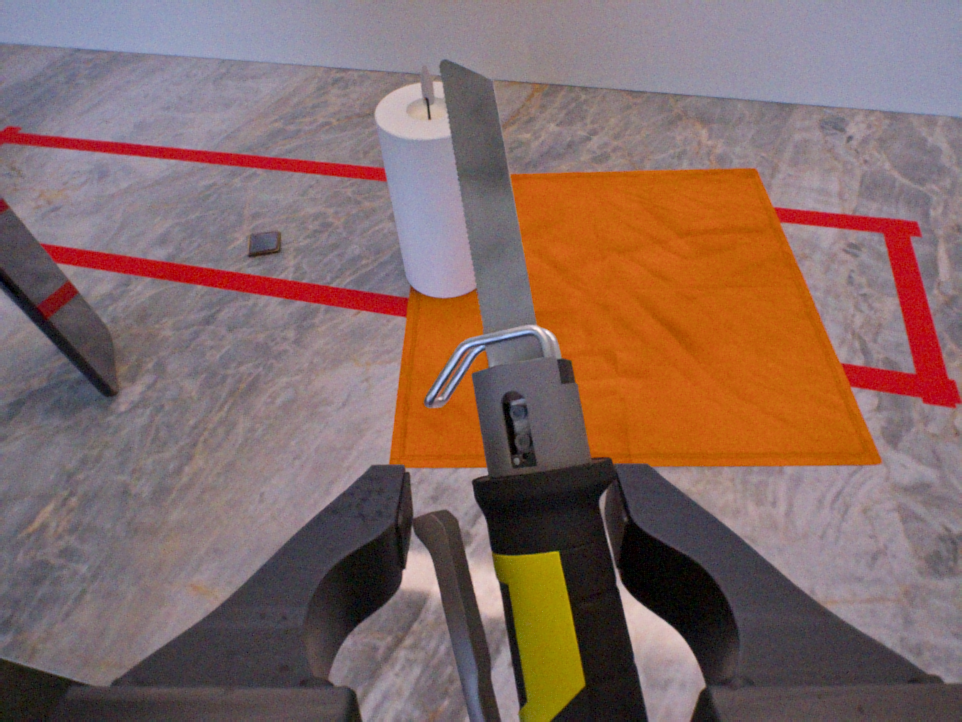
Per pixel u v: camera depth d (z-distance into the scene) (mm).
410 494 152
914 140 626
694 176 604
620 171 615
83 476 430
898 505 390
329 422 449
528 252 548
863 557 371
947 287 501
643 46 667
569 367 144
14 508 417
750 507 394
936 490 395
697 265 529
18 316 530
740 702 85
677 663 340
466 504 404
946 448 413
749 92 679
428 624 359
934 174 591
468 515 400
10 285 369
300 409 457
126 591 379
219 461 433
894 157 610
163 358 493
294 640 105
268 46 773
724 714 84
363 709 334
